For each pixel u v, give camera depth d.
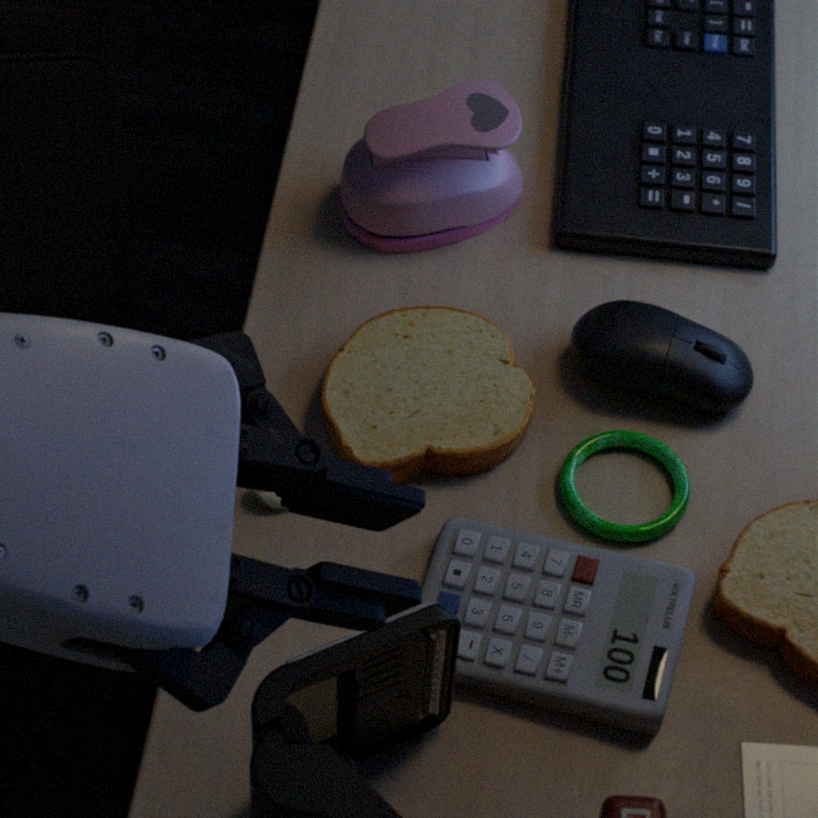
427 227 1.309
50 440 0.630
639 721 1.115
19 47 2.465
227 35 2.495
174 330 2.223
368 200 1.296
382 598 0.694
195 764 1.103
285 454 0.687
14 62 1.814
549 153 1.381
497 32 1.447
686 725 1.132
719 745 1.125
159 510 0.645
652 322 1.250
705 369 1.238
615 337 1.243
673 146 1.364
